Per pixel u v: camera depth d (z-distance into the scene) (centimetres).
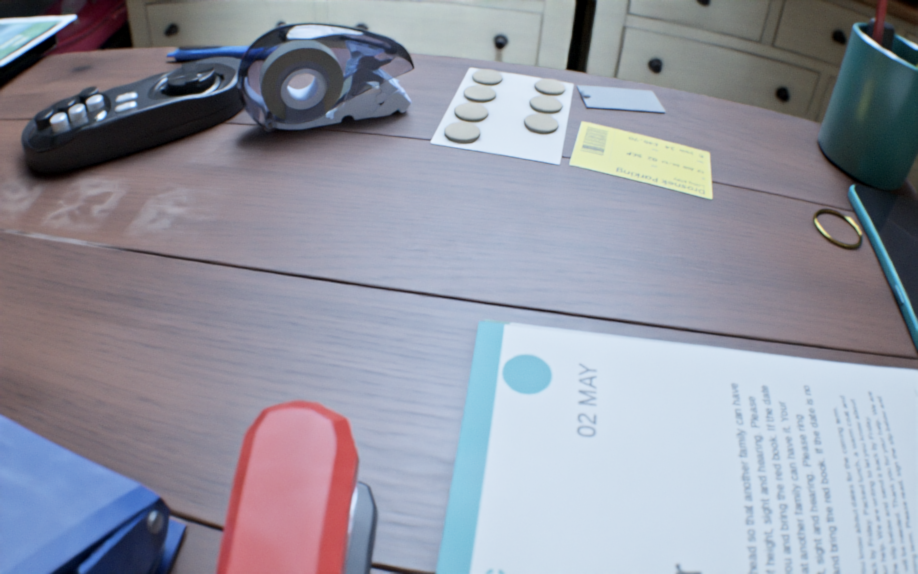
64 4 151.0
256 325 25.5
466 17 150.5
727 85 151.3
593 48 151.7
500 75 42.4
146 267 27.6
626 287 28.4
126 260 27.8
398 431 22.4
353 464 15.8
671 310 27.5
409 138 36.6
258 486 14.7
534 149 36.1
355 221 30.7
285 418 16.0
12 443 15.4
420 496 20.5
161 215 30.4
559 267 29.1
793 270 30.0
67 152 32.3
